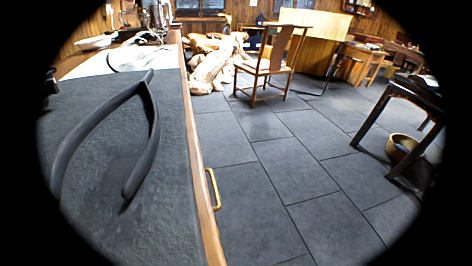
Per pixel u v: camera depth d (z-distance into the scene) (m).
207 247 0.099
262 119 1.568
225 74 2.213
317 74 2.732
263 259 0.667
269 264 0.649
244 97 1.928
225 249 0.696
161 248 0.081
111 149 0.138
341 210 0.864
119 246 0.079
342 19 1.444
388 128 1.552
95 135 0.152
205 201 0.125
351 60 2.414
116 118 0.176
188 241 0.085
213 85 1.964
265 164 1.121
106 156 0.131
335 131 1.466
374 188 0.982
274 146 1.270
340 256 0.667
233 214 0.836
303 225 0.797
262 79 2.438
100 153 0.134
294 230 0.777
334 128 1.503
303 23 1.605
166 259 0.077
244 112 1.656
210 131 1.384
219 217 0.820
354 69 2.371
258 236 0.750
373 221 0.805
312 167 1.116
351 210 0.863
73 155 0.129
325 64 2.581
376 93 2.295
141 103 0.205
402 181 1.024
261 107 1.754
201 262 0.077
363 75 2.348
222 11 3.357
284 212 0.854
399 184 1.004
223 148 1.227
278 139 1.340
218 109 1.680
